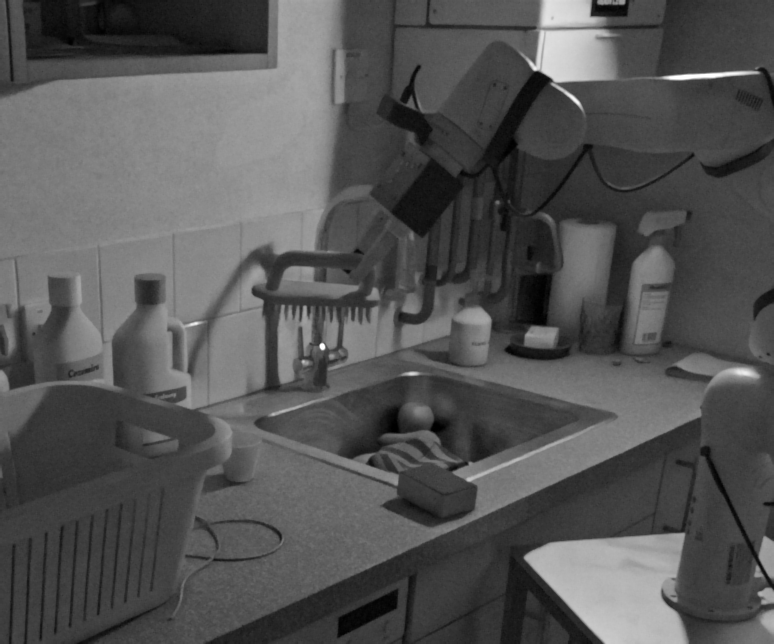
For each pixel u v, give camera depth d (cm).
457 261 240.1
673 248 237.9
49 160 167.1
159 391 177.0
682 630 151.0
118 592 130.0
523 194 248.2
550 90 135.9
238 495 167.8
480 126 137.4
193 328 195.8
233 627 132.7
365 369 223.9
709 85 139.1
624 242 244.9
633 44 206.0
